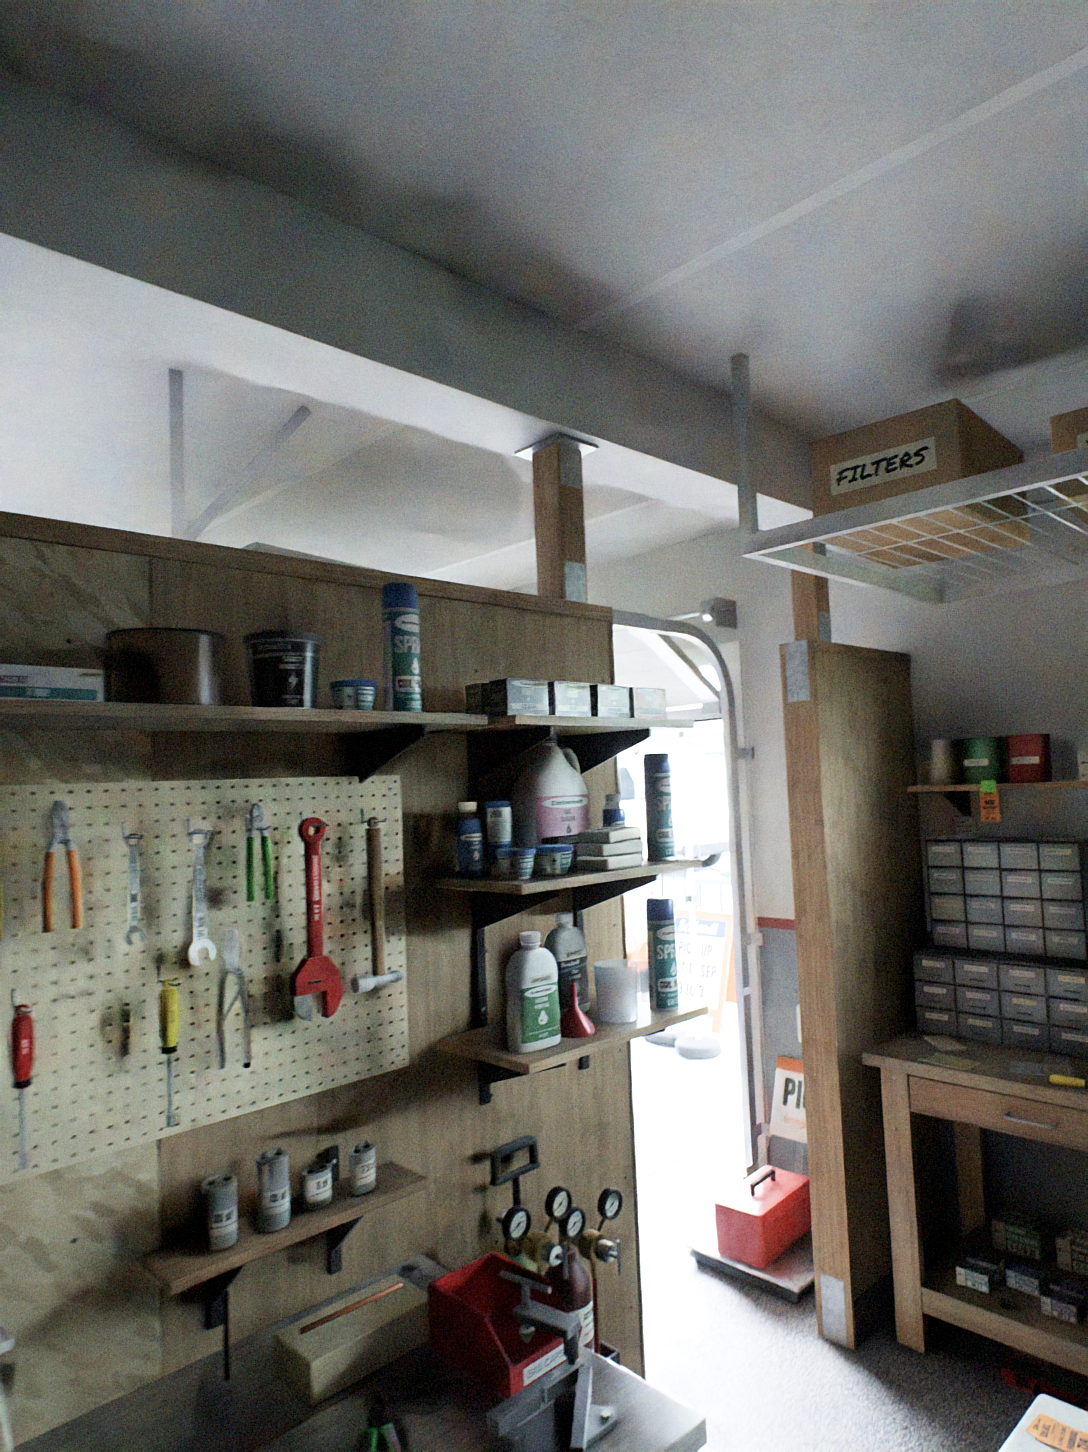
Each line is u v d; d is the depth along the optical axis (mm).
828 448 2450
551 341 2155
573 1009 1831
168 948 1465
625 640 3872
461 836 1825
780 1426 2537
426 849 1862
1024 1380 2623
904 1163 2881
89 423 2665
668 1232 3649
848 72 1446
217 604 1590
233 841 1553
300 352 1749
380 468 3134
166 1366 1443
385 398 1969
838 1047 2919
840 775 3059
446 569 4615
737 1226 3279
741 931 3915
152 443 2833
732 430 2663
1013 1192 3198
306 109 1478
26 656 1376
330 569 1745
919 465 2285
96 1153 1371
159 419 2657
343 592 1769
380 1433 1272
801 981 3005
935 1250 3282
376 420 2727
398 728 1643
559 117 1518
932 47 1403
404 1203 1767
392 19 1312
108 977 1400
